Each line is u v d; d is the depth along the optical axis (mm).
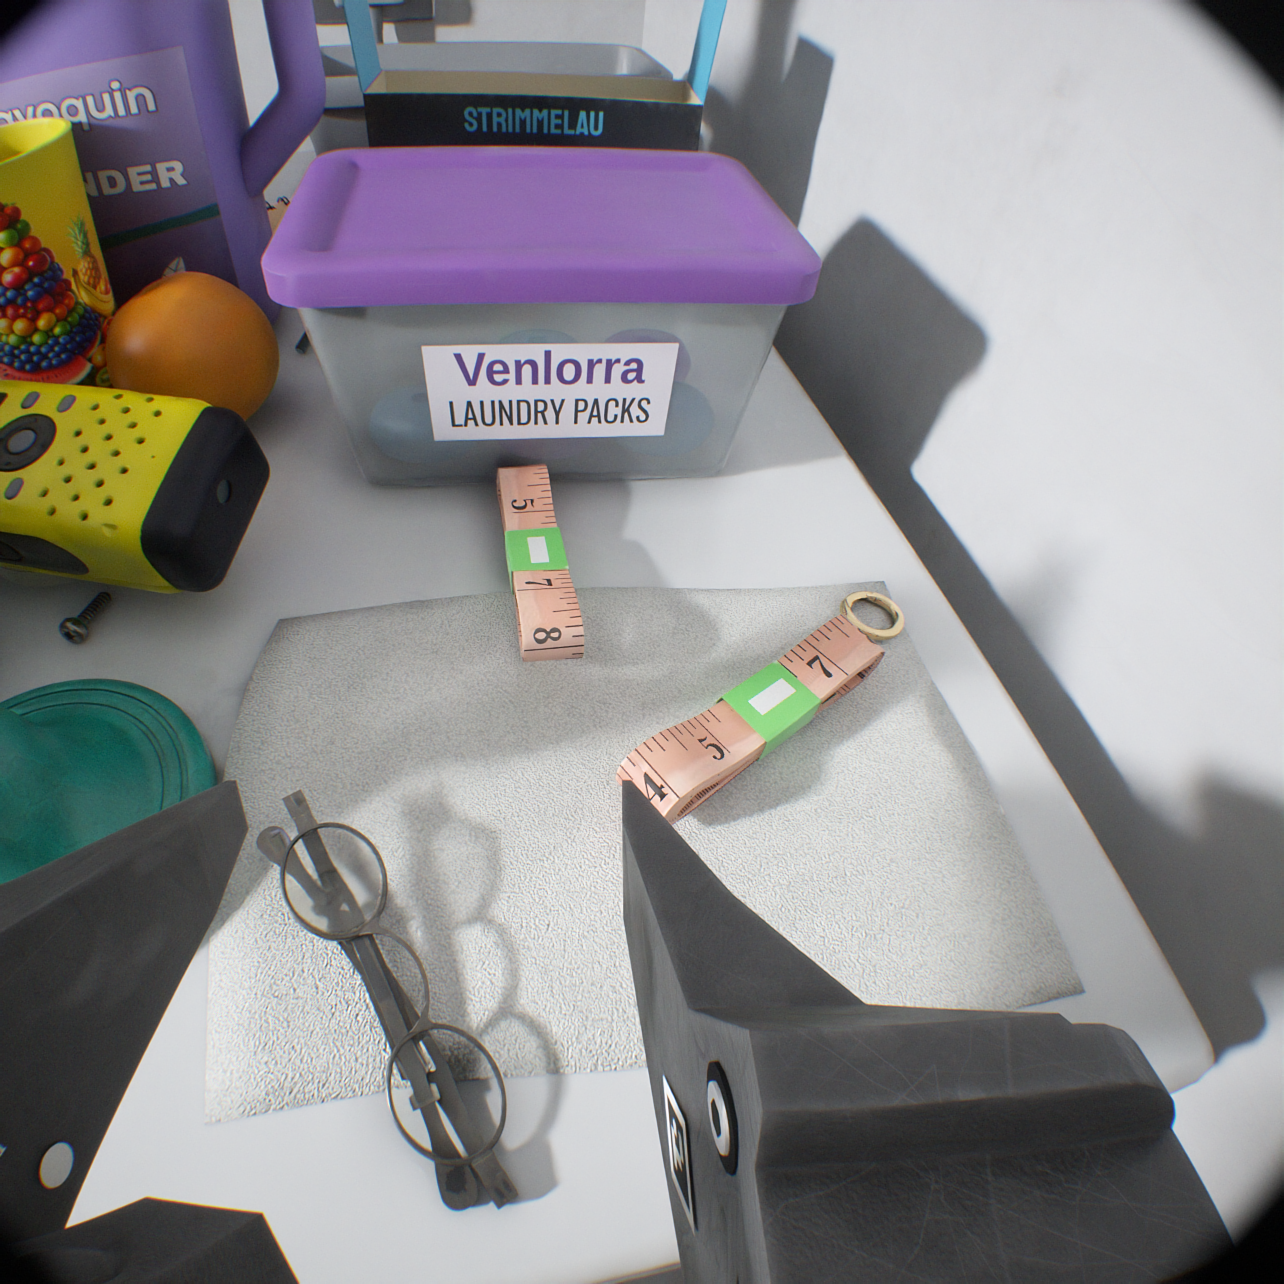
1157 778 247
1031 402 287
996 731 248
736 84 506
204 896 112
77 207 260
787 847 215
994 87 272
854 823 221
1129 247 228
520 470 295
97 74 257
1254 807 210
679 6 588
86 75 255
